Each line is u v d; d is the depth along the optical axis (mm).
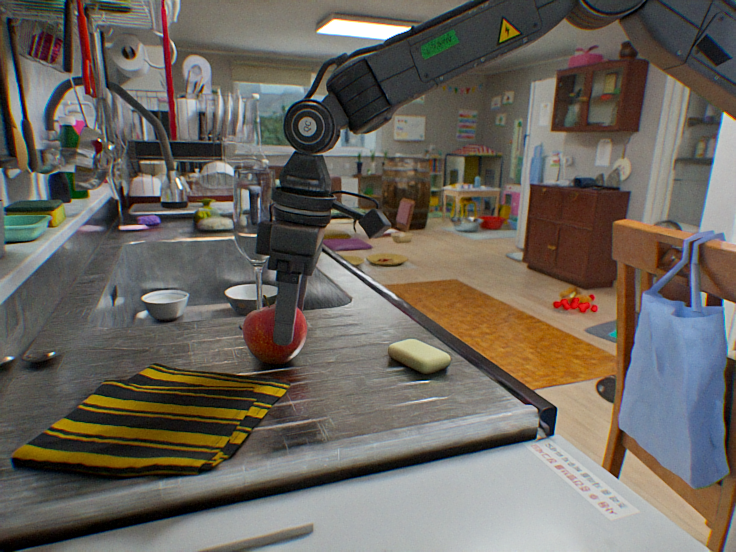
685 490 1138
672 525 390
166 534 370
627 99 3742
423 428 464
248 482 411
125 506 380
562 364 2673
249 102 1769
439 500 411
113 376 564
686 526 1553
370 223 539
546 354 2799
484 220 6843
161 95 3008
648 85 3754
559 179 4698
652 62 519
